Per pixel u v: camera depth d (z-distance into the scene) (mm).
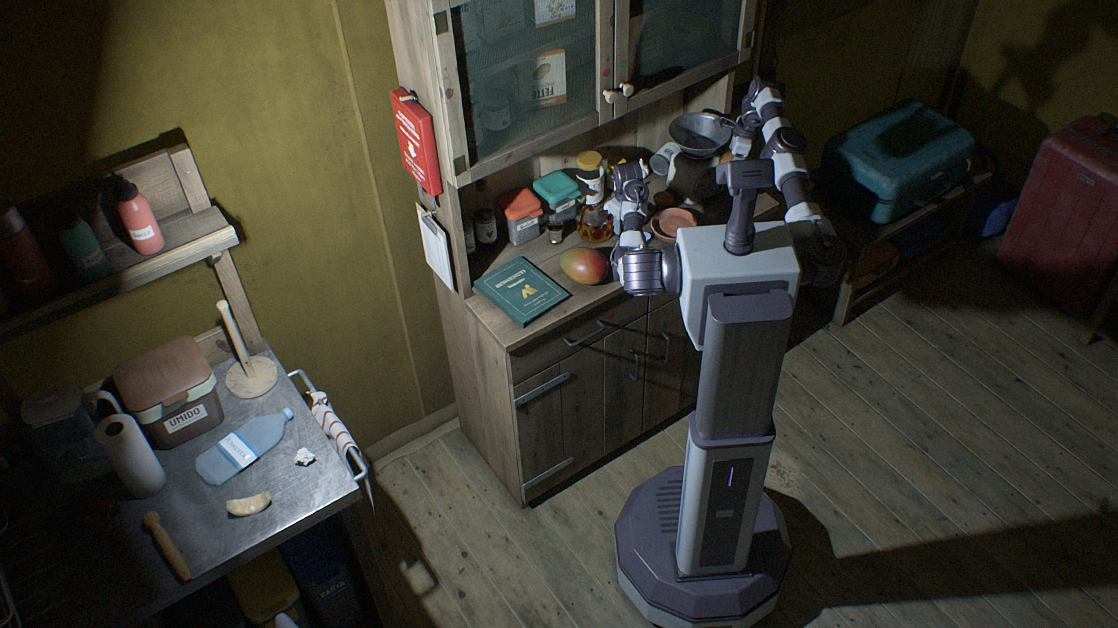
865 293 3816
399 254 2943
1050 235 3749
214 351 2631
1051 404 3580
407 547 3254
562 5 2476
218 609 2619
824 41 3540
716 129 3004
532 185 3001
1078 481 3353
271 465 2432
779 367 2214
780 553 2943
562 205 2949
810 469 3418
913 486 3362
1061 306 3856
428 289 3113
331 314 2930
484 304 2791
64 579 2232
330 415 2651
